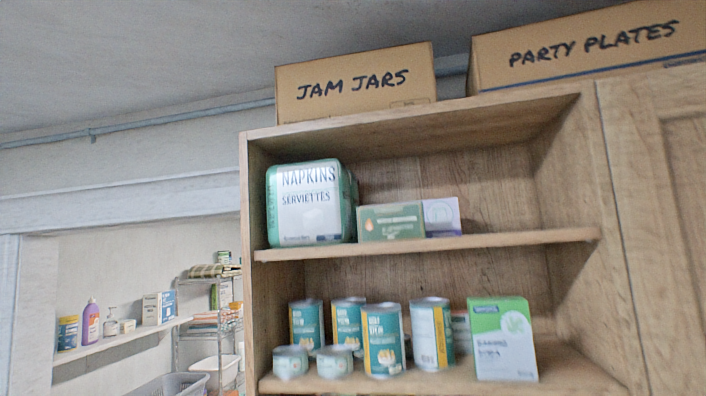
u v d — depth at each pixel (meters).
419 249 0.586
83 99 1.032
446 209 0.697
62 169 1.181
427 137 0.737
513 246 0.809
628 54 0.563
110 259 2.171
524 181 0.820
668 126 0.522
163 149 1.098
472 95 0.720
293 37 0.802
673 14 0.553
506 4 0.736
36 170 1.205
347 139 0.713
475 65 0.631
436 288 0.836
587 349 0.619
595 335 0.583
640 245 0.505
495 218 0.825
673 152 0.517
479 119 0.645
